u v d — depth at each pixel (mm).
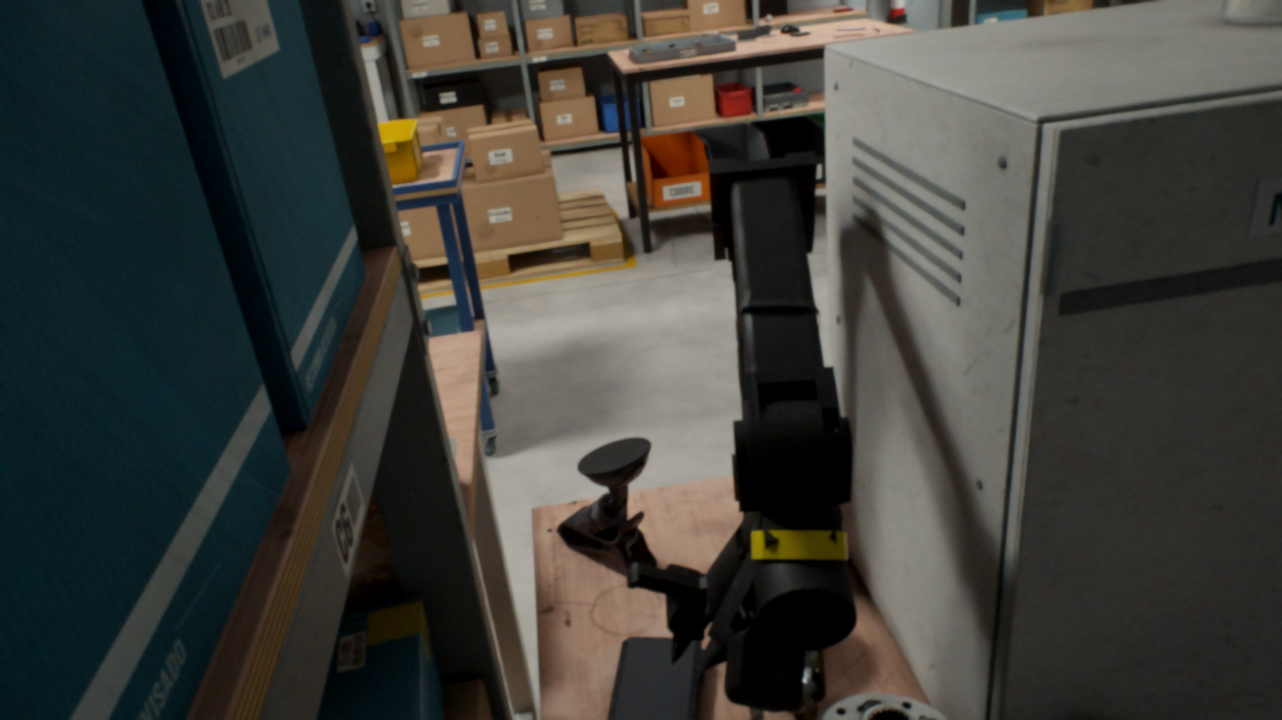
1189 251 468
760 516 598
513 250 3965
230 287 304
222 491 274
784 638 558
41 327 194
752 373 578
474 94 5958
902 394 686
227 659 253
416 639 646
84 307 212
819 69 6568
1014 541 542
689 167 4495
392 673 618
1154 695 609
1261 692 622
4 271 184
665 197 4090
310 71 472
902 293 655
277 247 365
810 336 595
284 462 332
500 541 1391
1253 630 595
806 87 6610
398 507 676
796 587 533
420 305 633
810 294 617
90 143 226
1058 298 469
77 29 228
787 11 6246
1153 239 462
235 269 339
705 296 3601
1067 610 565
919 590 713
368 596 743
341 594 350
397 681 611
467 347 1244
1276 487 545
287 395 363
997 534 559
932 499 657
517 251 3970
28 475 182
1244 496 544
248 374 309
